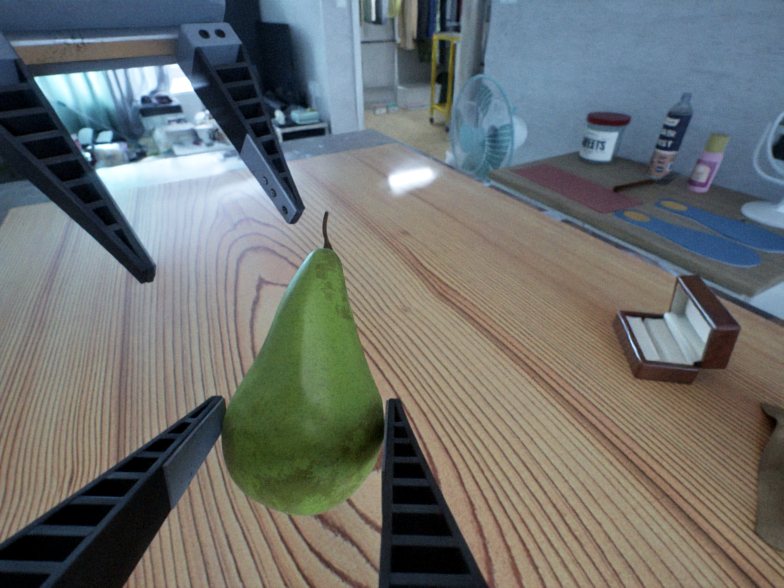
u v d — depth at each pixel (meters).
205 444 0.134
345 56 2.858
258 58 3.996
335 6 2.672
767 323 0.483
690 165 1.000
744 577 0.272
